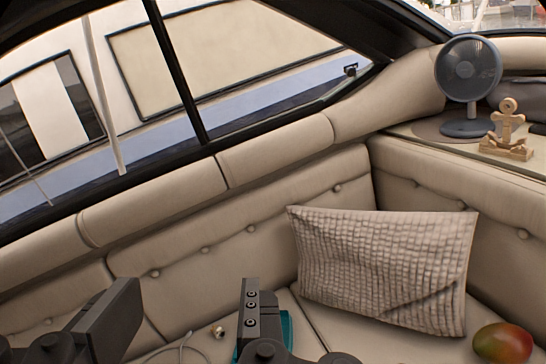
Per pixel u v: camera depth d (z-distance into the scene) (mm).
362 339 779
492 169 637
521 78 716
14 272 697
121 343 91
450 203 786
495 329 584
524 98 724
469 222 647
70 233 732
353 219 798
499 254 655
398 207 1014
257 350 68
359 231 775
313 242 846
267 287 1057
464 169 688
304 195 968
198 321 1008
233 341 895
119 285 99
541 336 587
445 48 777
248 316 85
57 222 759
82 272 804
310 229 855
